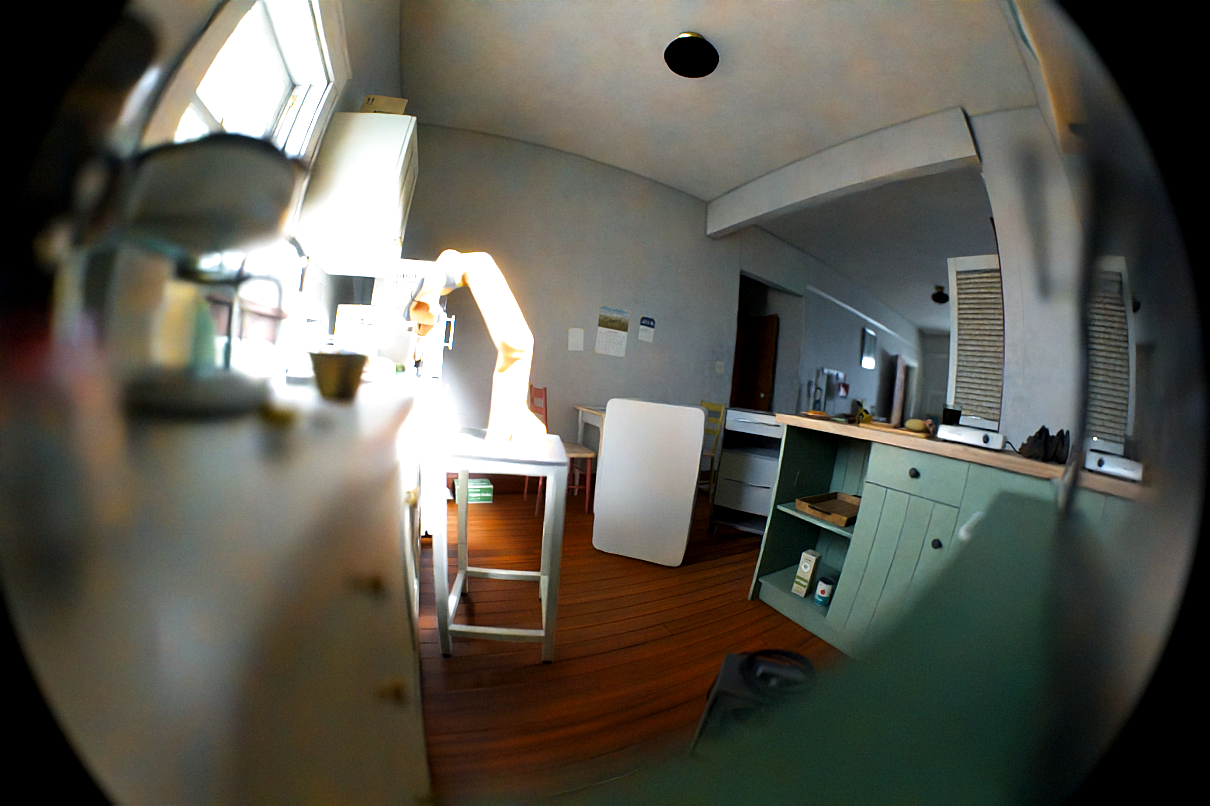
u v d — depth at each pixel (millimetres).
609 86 1823
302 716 102
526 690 954
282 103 714
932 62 771
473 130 2355
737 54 1346
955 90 845
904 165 1443
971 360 1423
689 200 3217
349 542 162
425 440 1822
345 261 1272
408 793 264
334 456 189
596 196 2850
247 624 51
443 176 2347
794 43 1128
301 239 1007
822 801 53
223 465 131
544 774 646
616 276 3017
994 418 1278
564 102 2022
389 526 527
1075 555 67
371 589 250
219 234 219
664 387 3337
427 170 2289
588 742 771
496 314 1097
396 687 272
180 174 151
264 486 123
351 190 1053
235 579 62
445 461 974
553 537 1042
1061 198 580
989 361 1307
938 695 78
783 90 1534
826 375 4384
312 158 897
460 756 658
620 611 1464
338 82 828
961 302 1457
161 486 86
